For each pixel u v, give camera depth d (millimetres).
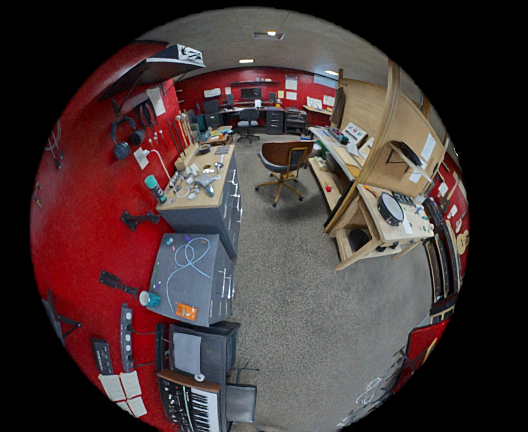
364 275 1164
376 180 763
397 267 1102
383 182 755
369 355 608
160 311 548
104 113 178
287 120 2720
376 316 866
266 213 1696
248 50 700
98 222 321
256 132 3228
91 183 258
